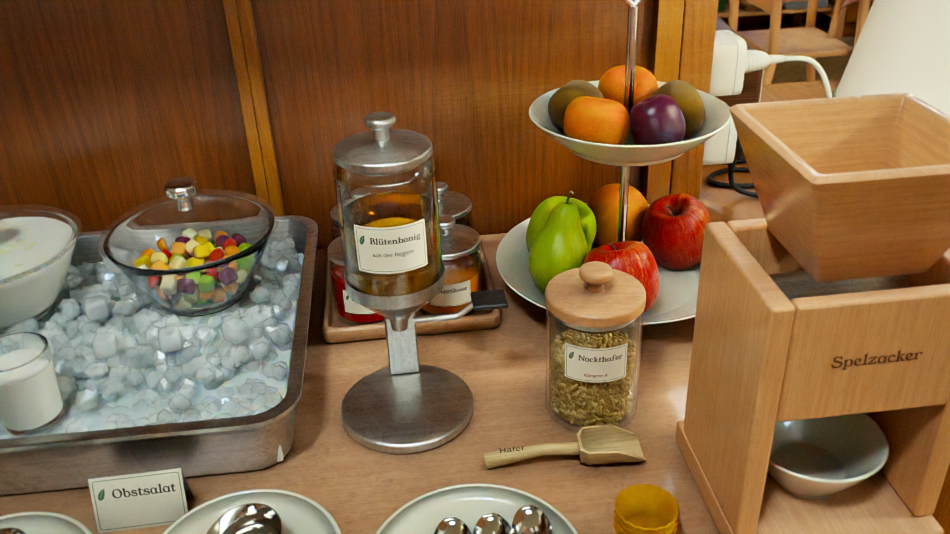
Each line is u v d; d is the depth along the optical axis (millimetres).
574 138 802
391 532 640
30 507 697
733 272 572
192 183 848
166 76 958
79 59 938
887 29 725
